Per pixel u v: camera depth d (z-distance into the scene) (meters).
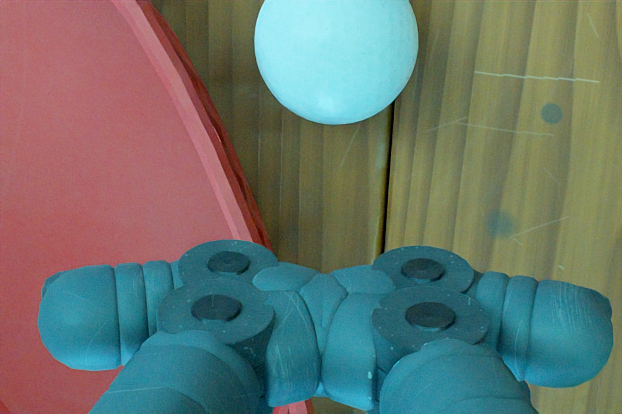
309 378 0.207
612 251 0.382
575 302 0.211
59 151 0.429
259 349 0.203
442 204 0.395
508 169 0.384
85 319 0.211
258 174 0.412
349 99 0.351
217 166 0.361
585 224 0.382
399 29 0.350
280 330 0.205
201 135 0.359
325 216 0.409
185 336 0.199
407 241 0.403
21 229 0.445
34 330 0.459
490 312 0.212
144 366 0.194
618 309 0.388
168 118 0.411
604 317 0.213
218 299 0.207
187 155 0.414
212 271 0.216
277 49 0.350
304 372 0.206
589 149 0.374
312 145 0.402
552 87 0.371
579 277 0.388
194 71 0.394
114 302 0.213
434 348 0.197
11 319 0.460
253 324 0.203
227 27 0.398
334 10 0.344
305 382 0.207
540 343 0.210
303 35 0.345
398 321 0.204
